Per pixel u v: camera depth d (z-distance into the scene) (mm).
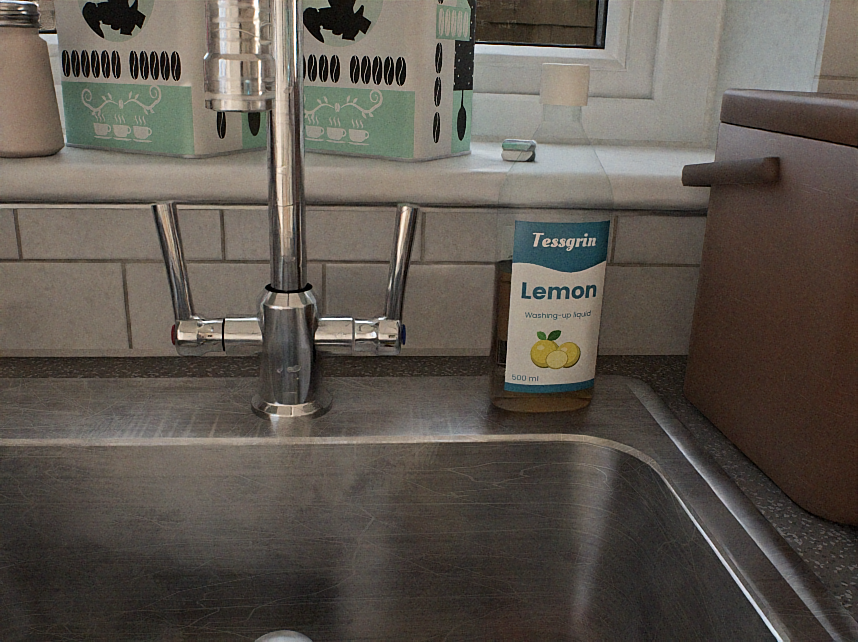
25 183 542
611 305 641
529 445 503
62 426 490
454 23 607
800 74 624
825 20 588
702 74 775
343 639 525
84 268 591
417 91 587
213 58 273
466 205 613
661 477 462
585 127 781
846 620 335
